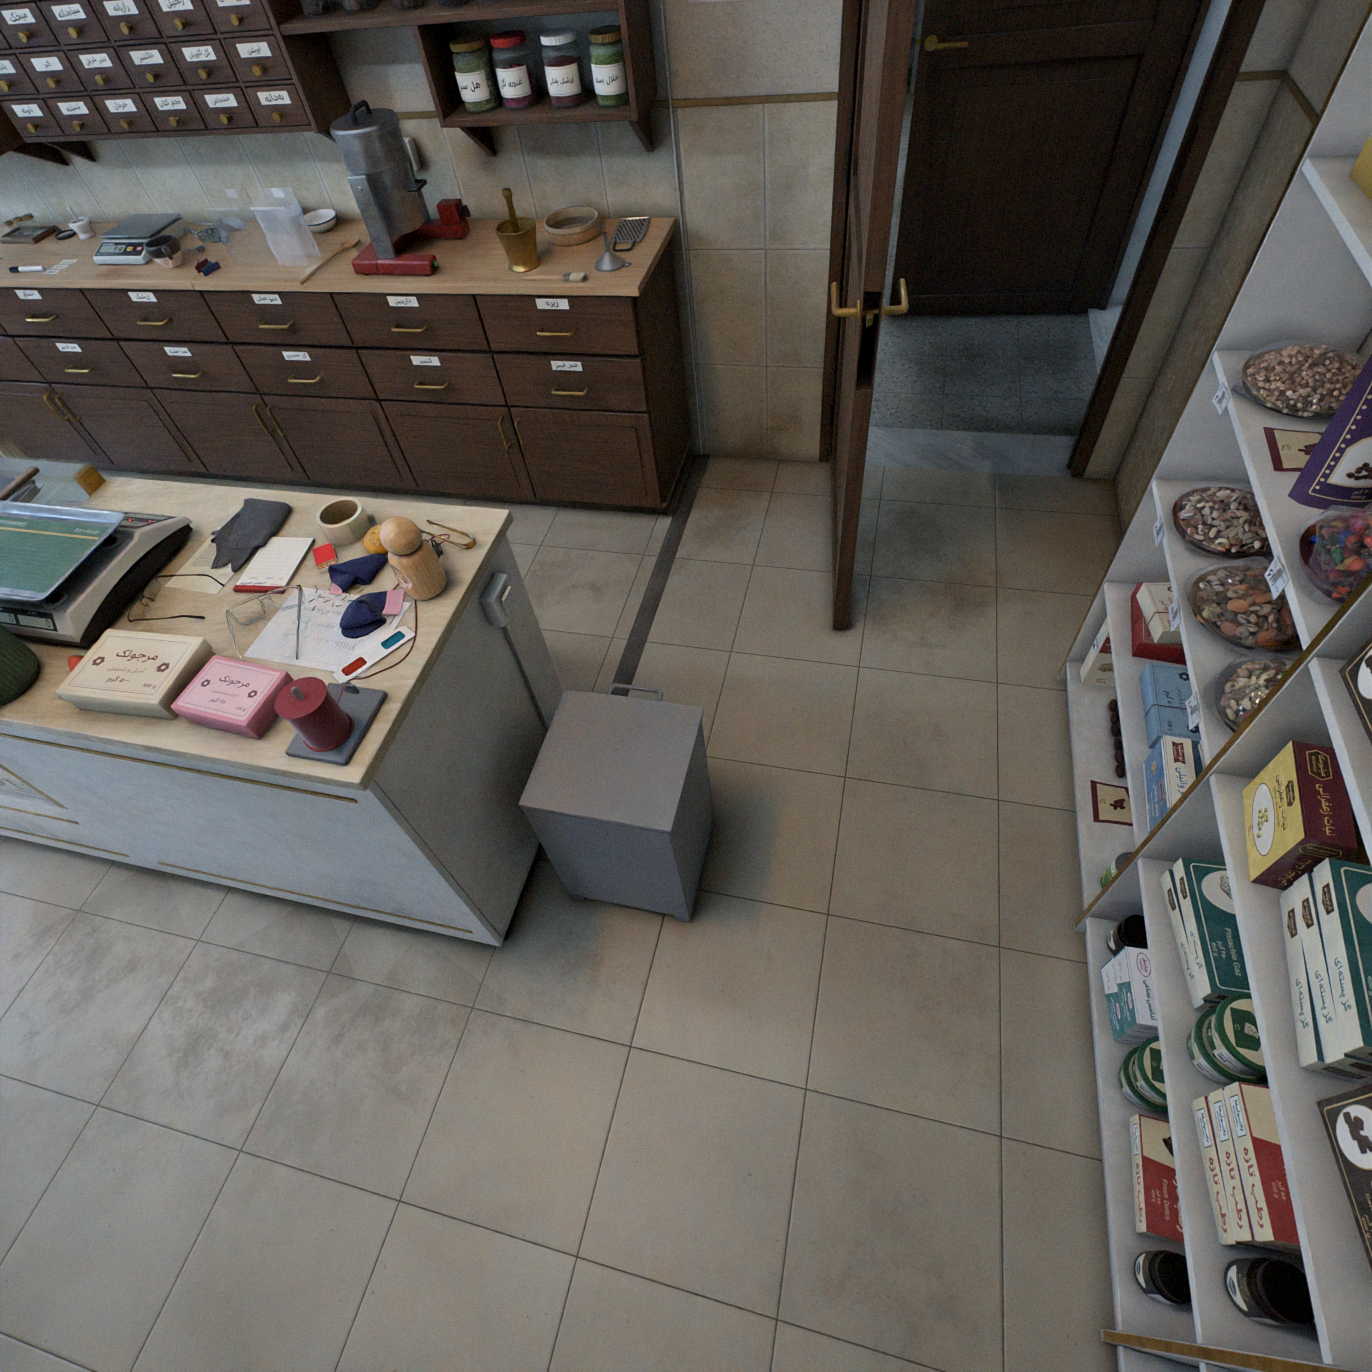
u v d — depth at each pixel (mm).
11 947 2088
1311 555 1105
